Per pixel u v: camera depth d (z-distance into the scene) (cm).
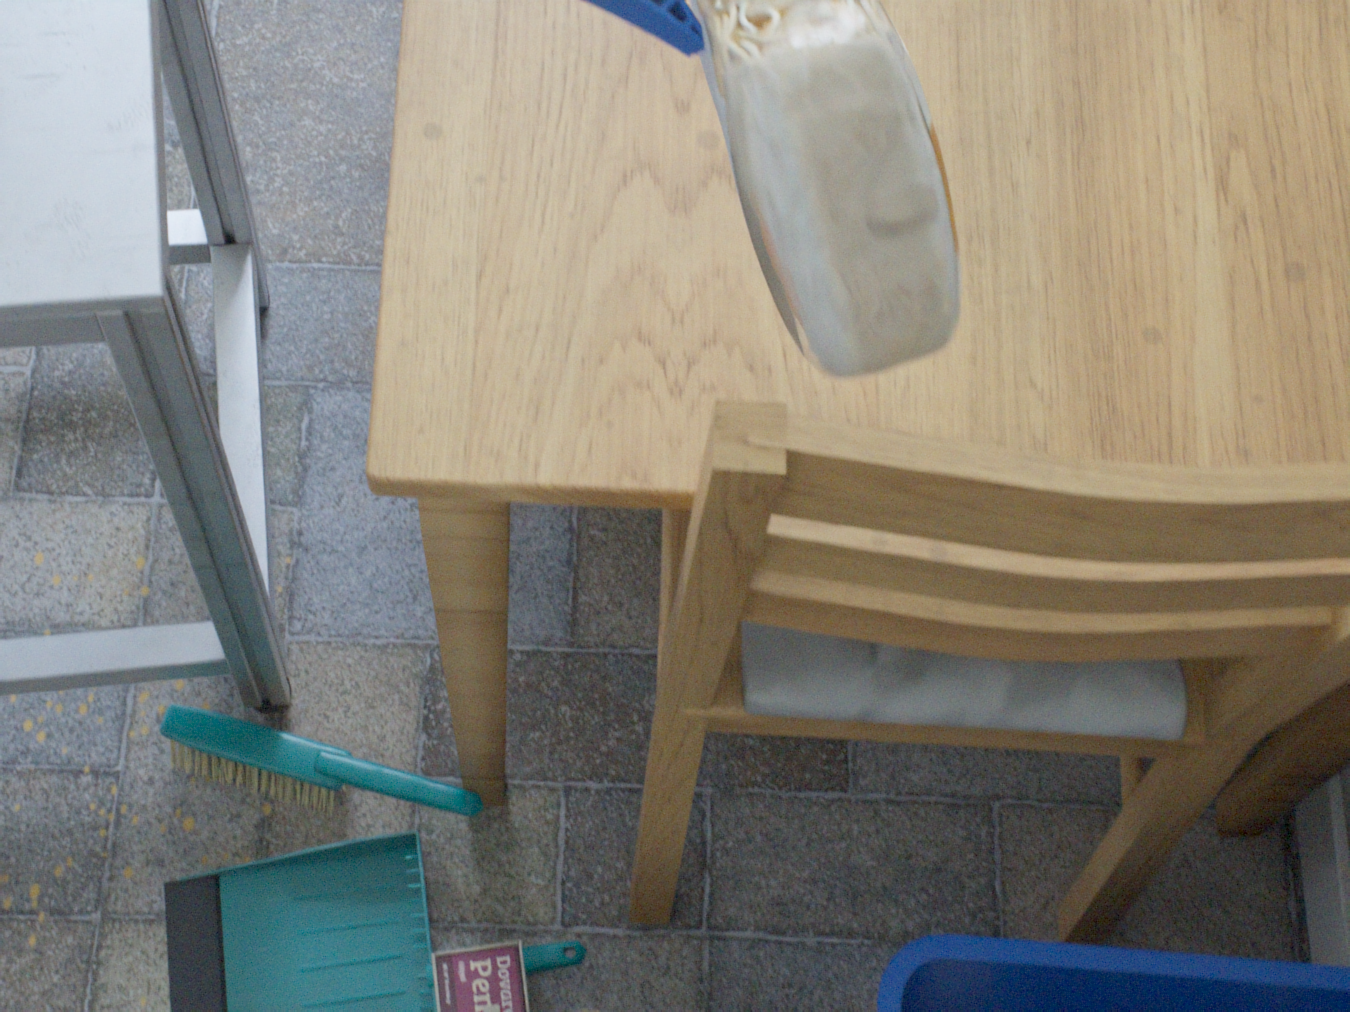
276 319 209.0
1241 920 191.0
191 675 182.7
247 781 189.5
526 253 127.2
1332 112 134.3
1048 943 148.4
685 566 121.6
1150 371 126.5
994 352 126.4
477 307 125.6
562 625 198.2
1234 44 135.9
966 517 105.0
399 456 121.6
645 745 194.1
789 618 127.6
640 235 128.1
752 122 74.1
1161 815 161.7
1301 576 115.0
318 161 216.2
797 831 191.8
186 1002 182.8
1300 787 179.3
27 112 130.0
